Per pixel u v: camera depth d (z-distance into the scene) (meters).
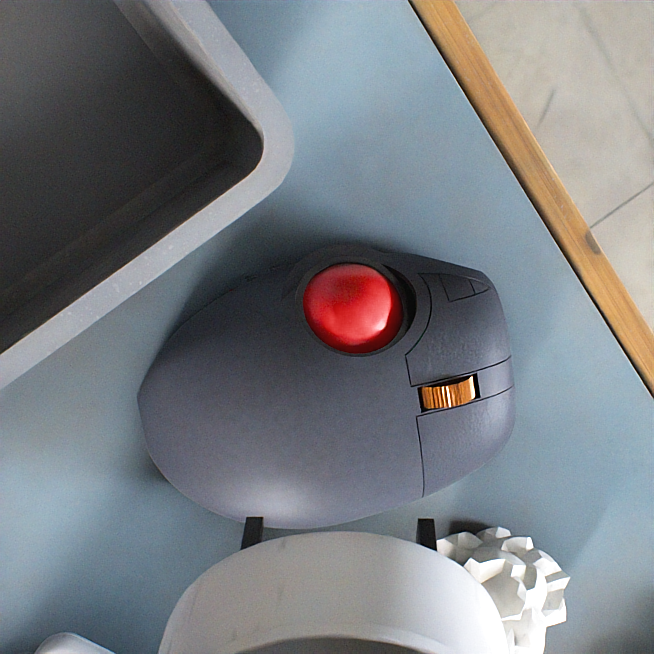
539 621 0.404
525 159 0.398
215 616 0.224
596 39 1.175
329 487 0.355
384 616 0.218
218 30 0.309
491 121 0.393
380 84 0.382
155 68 0.362
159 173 0.369
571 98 1.182
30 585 0.389
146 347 0.382
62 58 0.356
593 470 0.429
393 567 0.234
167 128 0.367
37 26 0.352
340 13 0.374
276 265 0.386
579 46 1.173
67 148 0.361
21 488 0.382
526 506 0.426
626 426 0.428
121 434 0.386
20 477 0.381
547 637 0.439
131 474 0.389
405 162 0.389
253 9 0.368
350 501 0.360
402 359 0.353
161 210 0.356
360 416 0.351
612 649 0.446
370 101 0.382
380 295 0.355
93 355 0.378
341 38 0.376
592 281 0.414
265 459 0.353
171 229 0.318
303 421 0.349
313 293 0.355
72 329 0.317
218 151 0.370
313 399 0.348
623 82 1.191
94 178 0.365
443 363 0.356
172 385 0.363
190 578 0.402
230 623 0.220
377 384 0.351
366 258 0.369
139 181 0.368
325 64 0.376
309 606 0.219
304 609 0.218
